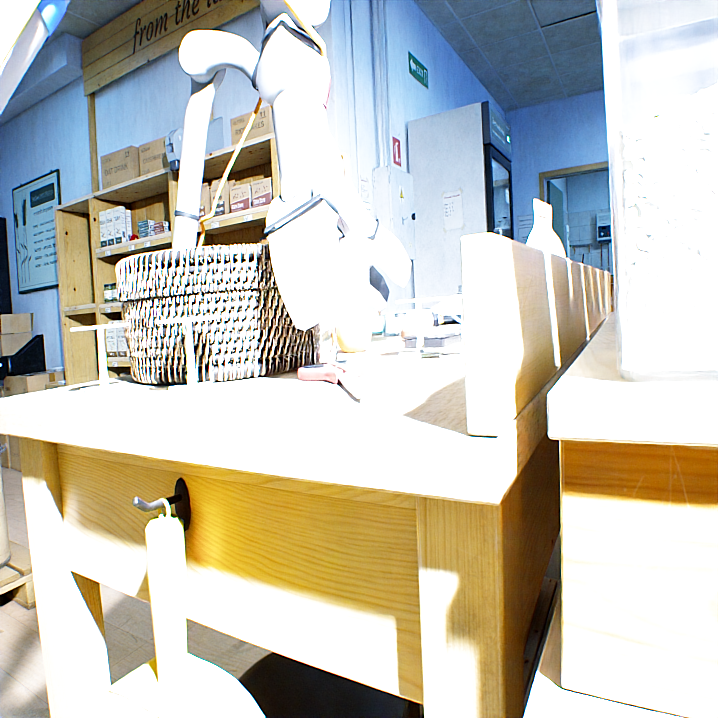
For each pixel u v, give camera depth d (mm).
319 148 560
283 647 431
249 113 2809
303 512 409
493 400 285
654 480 229
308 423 360
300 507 410
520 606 355
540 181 6446
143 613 2049
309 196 536
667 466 226
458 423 325
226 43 904
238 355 611
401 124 3706
